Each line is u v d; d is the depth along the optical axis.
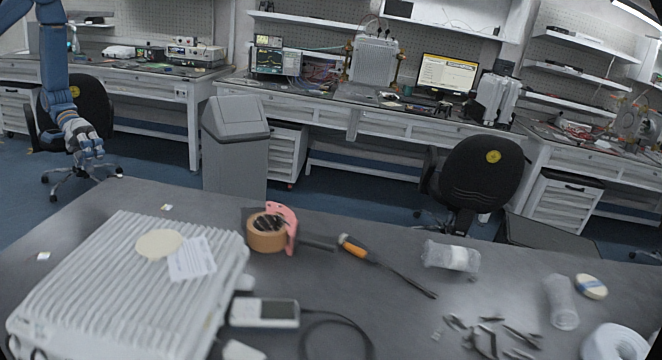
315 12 2.778
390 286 0.692
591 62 2.659
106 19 2.969
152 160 2.847
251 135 2.001
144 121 3.134
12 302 0.480
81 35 3.015
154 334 0.414
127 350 0.388
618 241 2.708
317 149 3.093
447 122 2.267
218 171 2.004
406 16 2.544
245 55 3.065
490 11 2.621
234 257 0.588
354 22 2.781
